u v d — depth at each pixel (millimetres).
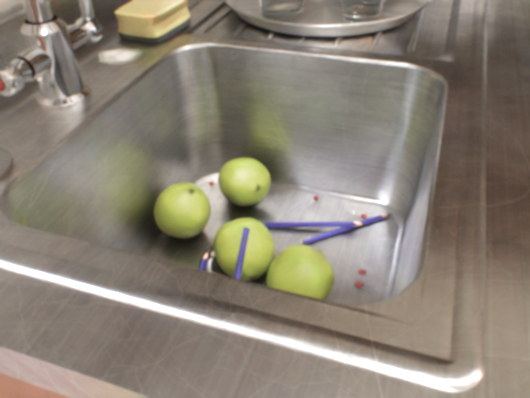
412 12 638
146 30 619
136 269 323
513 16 668
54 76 481
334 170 664
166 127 621
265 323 284
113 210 540
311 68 595
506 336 277
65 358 275
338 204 667
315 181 684
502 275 312
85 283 313
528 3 707
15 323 295
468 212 354
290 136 658
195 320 291
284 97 629
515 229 344
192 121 670
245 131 678
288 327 281
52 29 459
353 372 262
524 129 445
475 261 316
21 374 298
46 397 319
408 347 270
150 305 300
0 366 302
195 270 321
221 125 684
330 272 504
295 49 599
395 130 602
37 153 436
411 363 261
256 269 535
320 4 736
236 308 294
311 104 622
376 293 545
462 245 329
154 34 622
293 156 674
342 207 662
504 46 591
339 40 627
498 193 375
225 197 654
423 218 378
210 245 614
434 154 429
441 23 668
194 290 307
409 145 599
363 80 582
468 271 310
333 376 261
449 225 346
